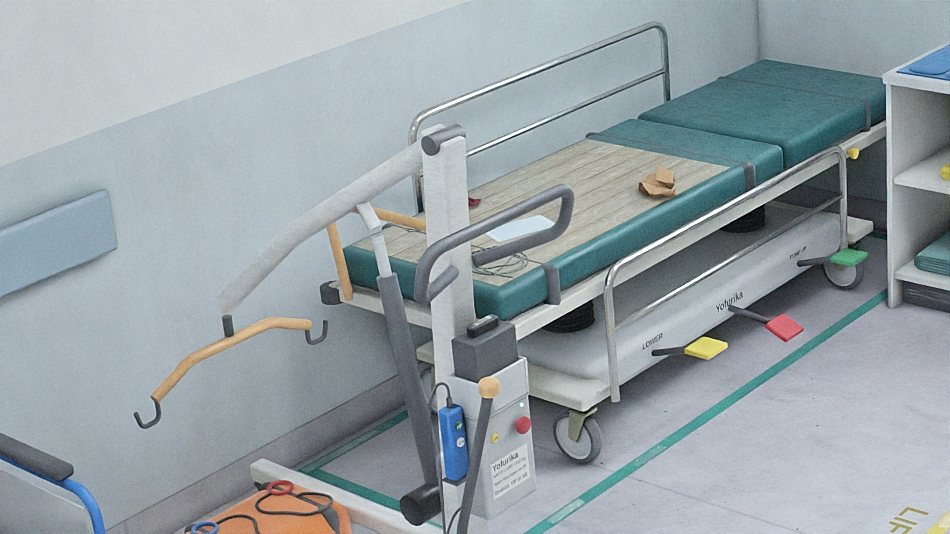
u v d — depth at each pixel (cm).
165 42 414.1
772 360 522.7
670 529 436.0
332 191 468.2
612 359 455.8
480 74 507.7
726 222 493.5
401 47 479.8
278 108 447.5
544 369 471.9
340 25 459.9
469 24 500.2
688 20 585.2
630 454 472.9
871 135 550.9
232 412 452.0
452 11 493.6
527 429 347.0
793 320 504.5
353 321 483.1
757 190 496.9
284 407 467.0
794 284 574.2
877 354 523.2
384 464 472.4
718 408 495.5
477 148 497.3
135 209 415.4
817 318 548.9
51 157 392.8
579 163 506.2
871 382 506.3
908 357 520.3
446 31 493.1
